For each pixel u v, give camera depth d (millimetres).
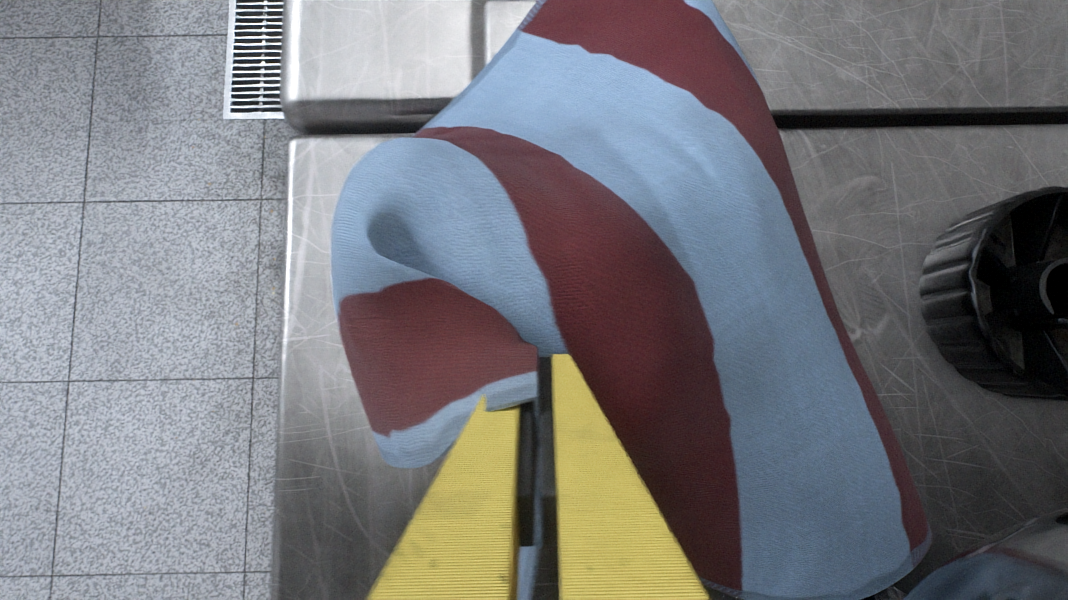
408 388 107
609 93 164
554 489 78
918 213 194
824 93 200
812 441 133
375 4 203
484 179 113
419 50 201
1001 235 190
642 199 127
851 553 146
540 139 148
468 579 64
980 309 167
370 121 203
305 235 193
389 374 111
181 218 1112
